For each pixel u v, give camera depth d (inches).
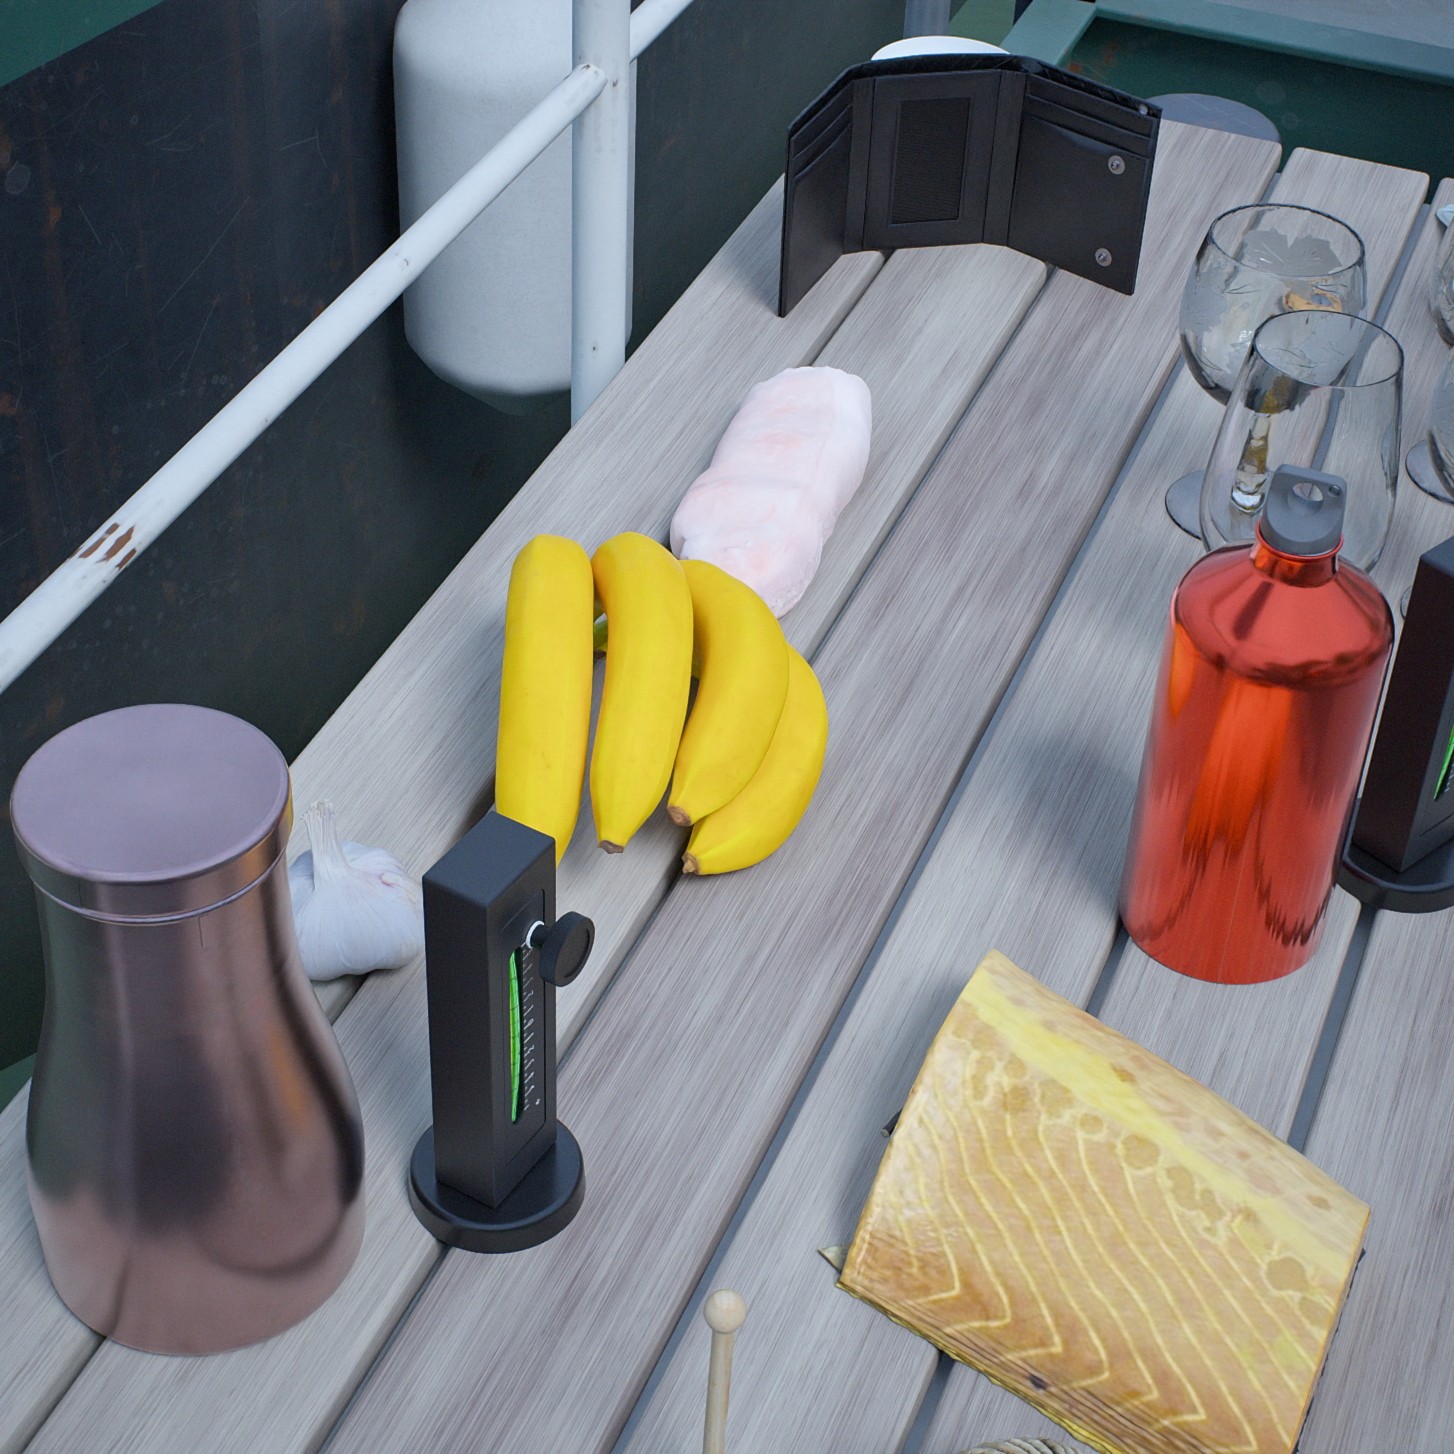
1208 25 91.38
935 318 55.64
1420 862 42.28
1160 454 51.97
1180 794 39.01
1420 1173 37.86
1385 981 40.85
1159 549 49.49
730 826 41.51
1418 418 53.33
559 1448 33.76
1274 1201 34.94
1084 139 55.38
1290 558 36.94
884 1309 35.50
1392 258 58.41
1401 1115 38.71
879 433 52.18
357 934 39.01
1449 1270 36.52
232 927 31.13
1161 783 39.33
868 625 47.35
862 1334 35.32
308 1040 33.32
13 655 38.49
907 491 51.00
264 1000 32.20
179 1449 33.54
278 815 30.95
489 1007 33.67
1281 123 93.15
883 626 47.34
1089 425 52.68
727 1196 37.11
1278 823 38.61
